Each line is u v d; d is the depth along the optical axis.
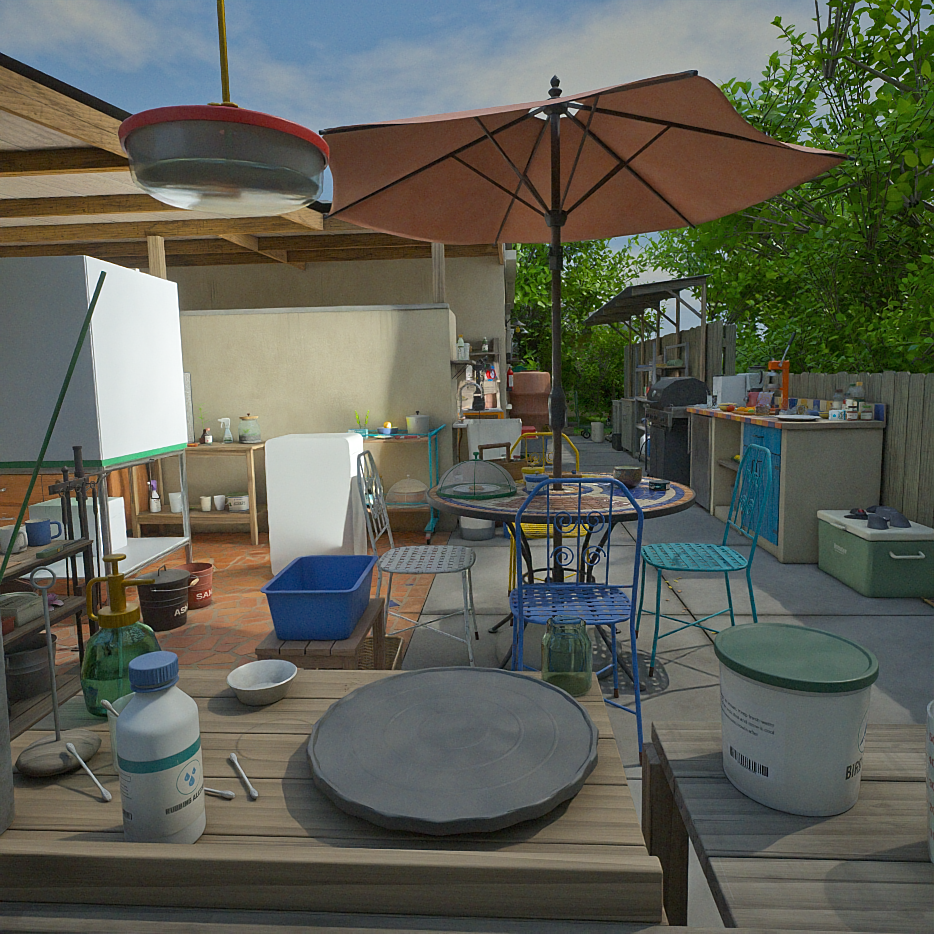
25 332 3.284
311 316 5.224
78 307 3.262
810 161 2.442
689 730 0.677
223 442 5.316
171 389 4.090
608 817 0.501
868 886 0.467
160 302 3.971
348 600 1.810
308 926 0.406
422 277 7.414
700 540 4.873
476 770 0.523
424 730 0.584
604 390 17.357
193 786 0.476
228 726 0.646
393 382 5.241
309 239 6.046
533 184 3.162
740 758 0.569
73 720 0.664
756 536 2.596
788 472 4.162
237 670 0.717
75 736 0.594
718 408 6.016
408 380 5.232
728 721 0.581
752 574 4.022
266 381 5.306
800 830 0.525
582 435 13.439
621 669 2.758
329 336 5.233
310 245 6.052
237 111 0.419
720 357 7.316
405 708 0.623
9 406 3.329
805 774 0.535
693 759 0.625
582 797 0.525
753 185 2.693
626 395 13.279
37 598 2.365
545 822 0.497
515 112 2.581
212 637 3.202
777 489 4.278
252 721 0.655
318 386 5.284
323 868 0.413
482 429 5.256
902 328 7.045
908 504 3.885
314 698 0.702
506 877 0.405
